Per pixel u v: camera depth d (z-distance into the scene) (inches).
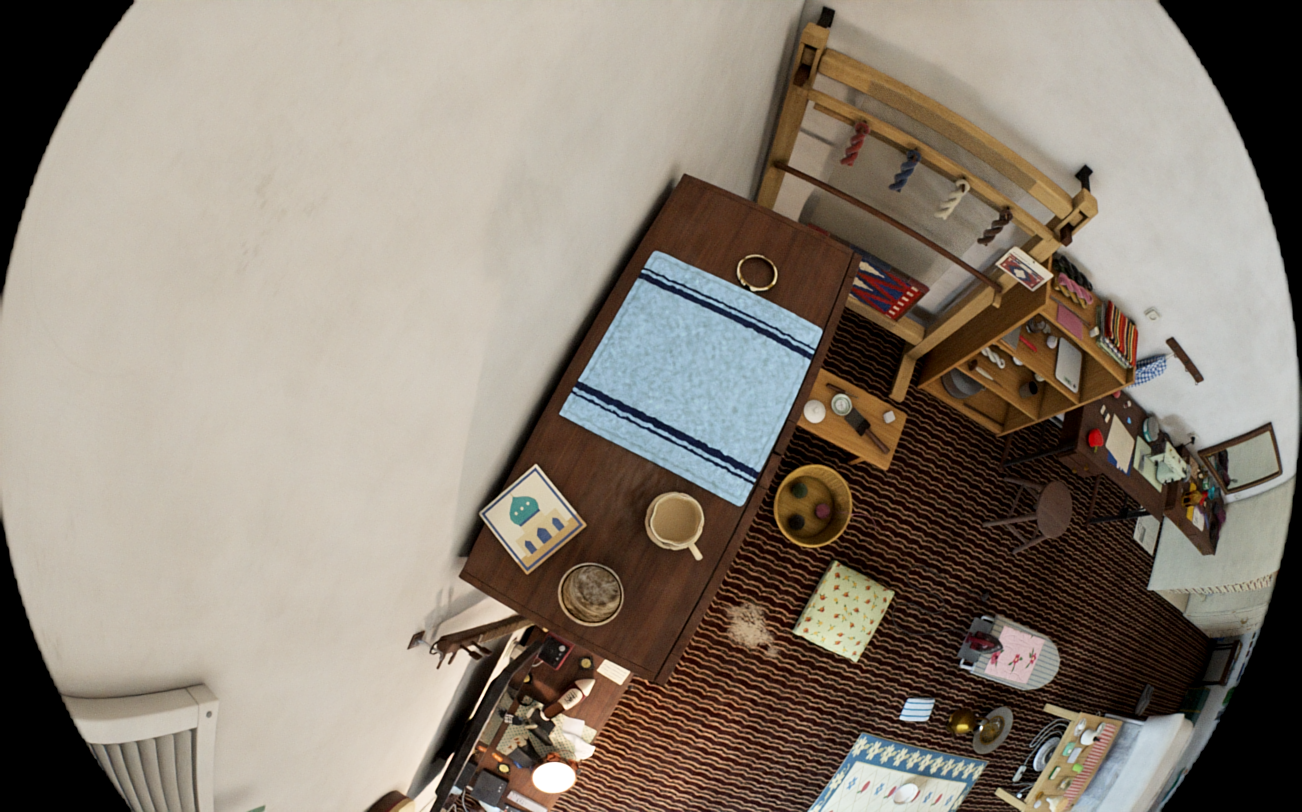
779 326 33.87
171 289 6.74
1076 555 93.69
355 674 22.42
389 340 15.85
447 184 14.64
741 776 86.66
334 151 9.57
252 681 13.14
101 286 4.72
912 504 98.43
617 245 33.92
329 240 11.06
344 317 13.11
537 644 63.60
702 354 33.52
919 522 97.56
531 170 18.99
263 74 6.25
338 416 14.75
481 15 11.04
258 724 13.72
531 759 66.94
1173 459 59.69
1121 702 81.03
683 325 33.95
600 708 72.46
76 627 4.31
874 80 48.02
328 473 15.28
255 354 10.14
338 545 17.39
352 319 13.51
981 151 47.77
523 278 23.44
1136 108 28.41
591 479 32.12
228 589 11.27
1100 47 25.79
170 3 2.57
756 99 51.78
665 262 34.87
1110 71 27.52
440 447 23.16
